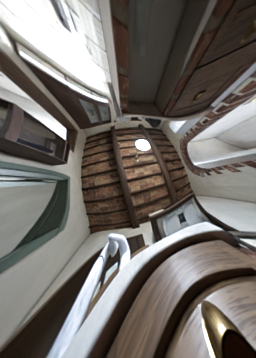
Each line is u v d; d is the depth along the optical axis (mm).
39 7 1655
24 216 1658
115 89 736
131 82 793
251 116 5740
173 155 3367
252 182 1794
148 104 937
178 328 224
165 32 751
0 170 923
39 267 1066
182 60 700
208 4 633
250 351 212
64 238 1215
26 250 953
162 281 252
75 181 1847
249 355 210
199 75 708
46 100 1681
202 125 2113
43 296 1142
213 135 6241
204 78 741
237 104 1989
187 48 684
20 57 1693
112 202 2307
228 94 1881
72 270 1152
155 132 3865
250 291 264
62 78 1824
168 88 778
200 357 211
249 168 1769
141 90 848
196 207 1171
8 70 1552
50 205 1213
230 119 5124
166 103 791
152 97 925
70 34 1712
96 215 2050
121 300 250
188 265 270
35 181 1181
